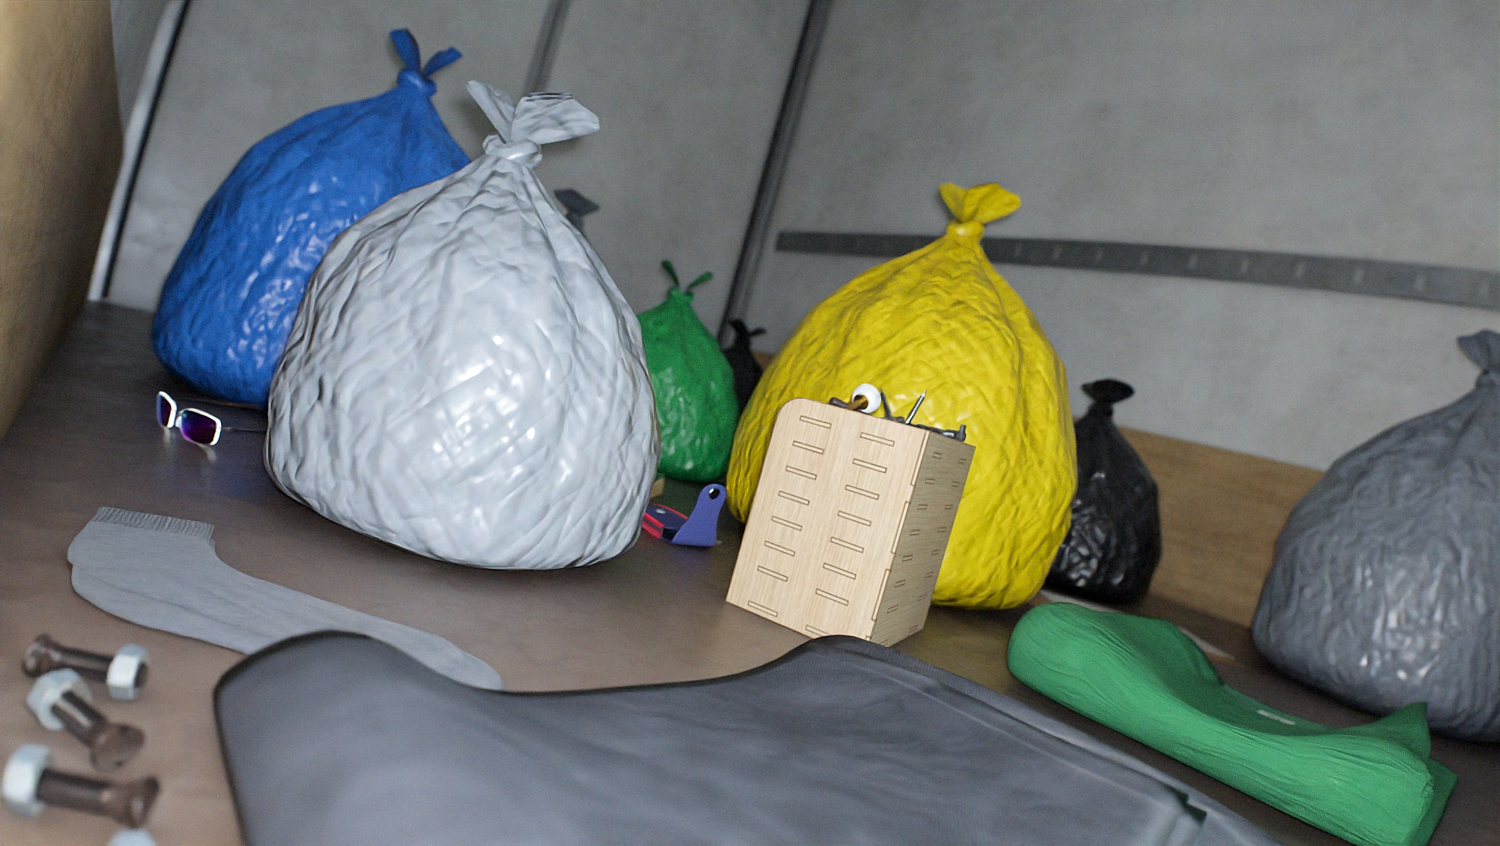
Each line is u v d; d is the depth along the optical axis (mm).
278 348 802
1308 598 875
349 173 831
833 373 839
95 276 1450
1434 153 1210
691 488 1192
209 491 513
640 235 2279
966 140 1978
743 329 2017
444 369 480
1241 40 1493
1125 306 1602
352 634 284
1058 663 541
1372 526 835
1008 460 764
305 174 811
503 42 1918
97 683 255
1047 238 1763
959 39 2049
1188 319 1501
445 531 488
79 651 248
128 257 1522
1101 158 1694
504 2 1896
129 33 749
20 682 237
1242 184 1459
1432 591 762
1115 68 1699
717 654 485
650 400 586
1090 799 299
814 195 2364
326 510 500
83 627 288
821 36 2470
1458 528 768
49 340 701
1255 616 982
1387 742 409
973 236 960
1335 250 1318
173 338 787
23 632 267
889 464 559
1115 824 284
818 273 2292
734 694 379
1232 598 1352
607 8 2067
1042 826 283
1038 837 276
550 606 489
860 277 949
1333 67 1353
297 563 435
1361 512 857
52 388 654
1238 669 901
